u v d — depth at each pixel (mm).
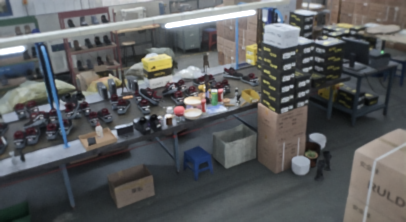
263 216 3599
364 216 2147
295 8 6029
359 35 6744
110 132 3684
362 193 2118
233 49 7292
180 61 8285
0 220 3503
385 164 1943
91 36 8262
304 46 4203
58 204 3913
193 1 9150
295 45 3677
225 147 4244
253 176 4203
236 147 4319
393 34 6467
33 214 3786
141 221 3616
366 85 6497
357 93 4931
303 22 5523
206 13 4052
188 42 8712
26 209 3592
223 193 3950
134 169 4045
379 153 2042
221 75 5122
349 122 5276
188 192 3994
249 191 3960
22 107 4112
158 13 8824
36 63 7908
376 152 2053
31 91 4599
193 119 3888
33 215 3772
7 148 3539
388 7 8218
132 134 3677
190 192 3993
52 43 7478
